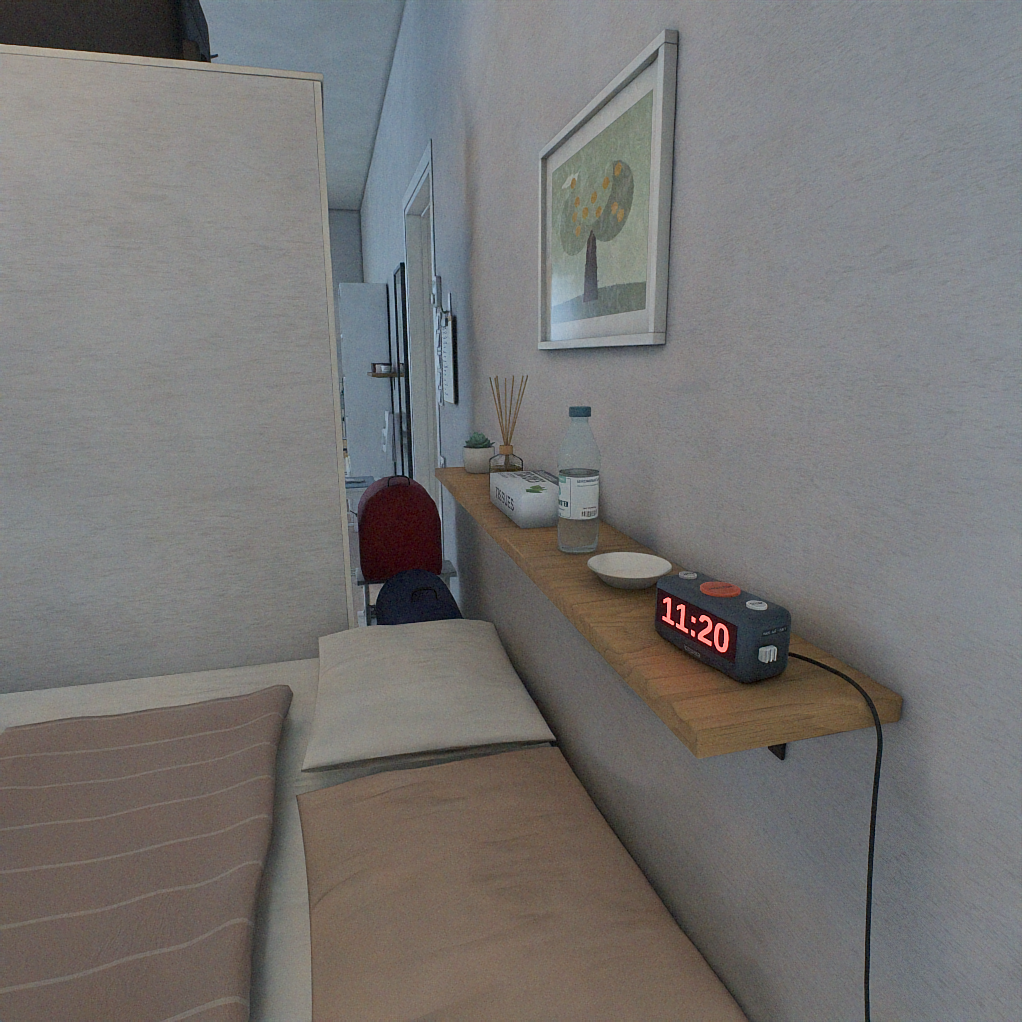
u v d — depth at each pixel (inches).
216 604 72.51
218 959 32.20
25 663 68.63
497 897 32.96
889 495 22.25
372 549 94.83
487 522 46.81
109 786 47.04
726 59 29.32
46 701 63.07
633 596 31.69
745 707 21.54
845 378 23.82
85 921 35.76
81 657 69.97
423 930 31.47
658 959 31.05
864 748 24.06
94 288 63.18
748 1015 32.54
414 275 143.77
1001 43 17.56
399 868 35.19
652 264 35.54
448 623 69.04
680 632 25.39
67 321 63.17
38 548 66.67
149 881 38.50
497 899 32.85
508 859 35.49
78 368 64.25
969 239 18.86
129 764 49.58
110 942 34.46
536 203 56.22
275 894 39.91
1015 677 18.38
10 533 65.71
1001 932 19.22
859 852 24.60
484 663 59.87
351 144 203.61
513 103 60.73
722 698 22.12
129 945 34.27
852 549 24.03
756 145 27.74
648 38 35.90
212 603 72.37
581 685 53.13
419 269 143.78
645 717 41.93
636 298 38.65
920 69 19.99
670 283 35.41
